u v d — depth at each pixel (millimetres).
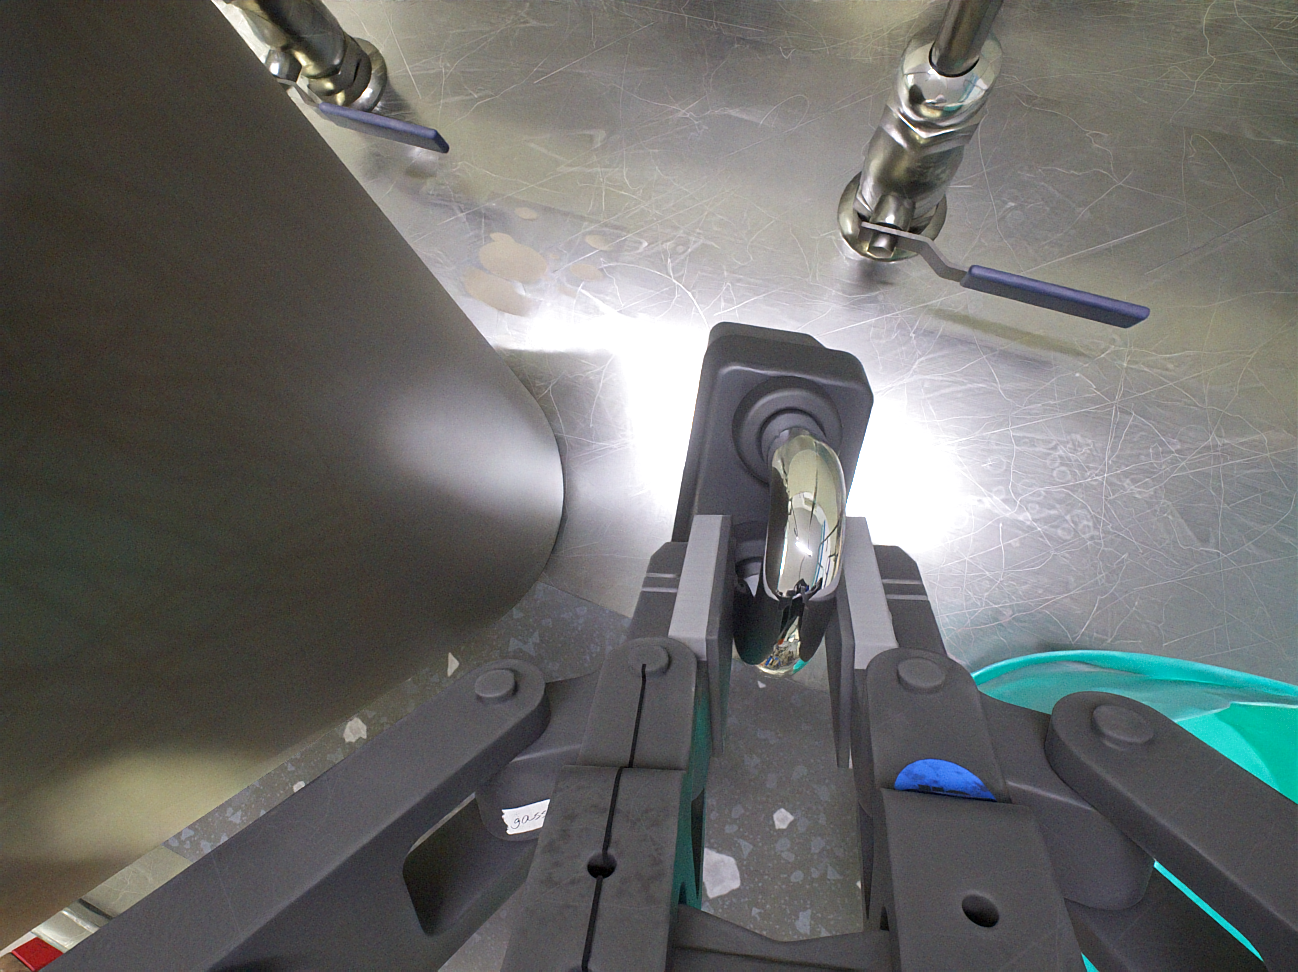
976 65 226
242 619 132
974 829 56
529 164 383
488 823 87
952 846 55
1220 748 296
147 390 99
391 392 171
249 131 126
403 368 178
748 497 137
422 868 85
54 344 85
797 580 94
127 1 100
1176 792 63
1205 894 58
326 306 143
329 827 69
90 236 89
